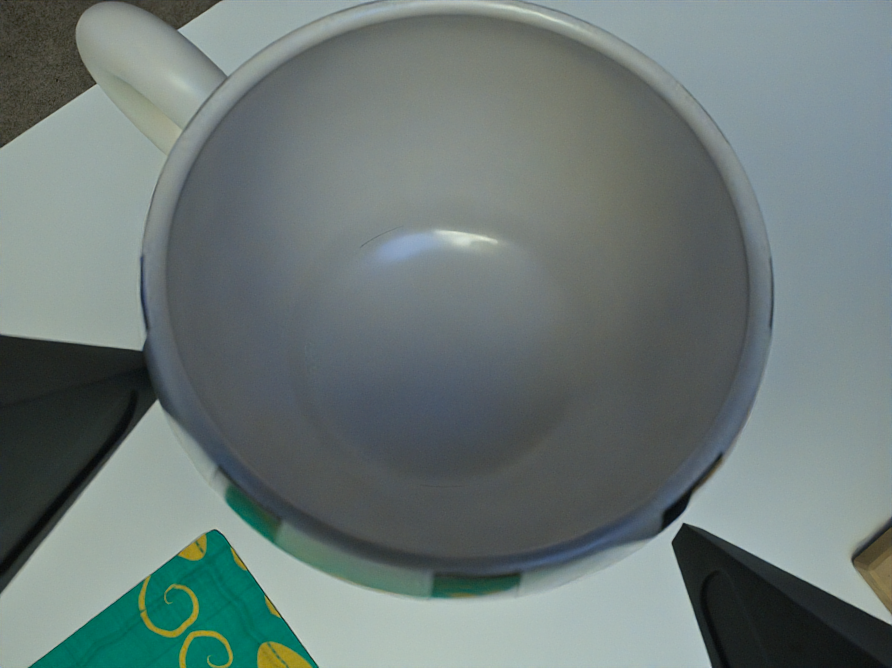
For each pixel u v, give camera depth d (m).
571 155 0.131
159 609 0.215
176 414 0.075
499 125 0.132
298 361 0.137
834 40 0.250
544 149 0.133
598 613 0.224
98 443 0.079
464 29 0.105
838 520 0.231
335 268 0.146
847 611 0.084
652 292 0.128
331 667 0.217
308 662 0.216
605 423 0.131
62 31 1.026
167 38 0.103
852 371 0.237
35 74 1.016
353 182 0.138
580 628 0.223
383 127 0.130
